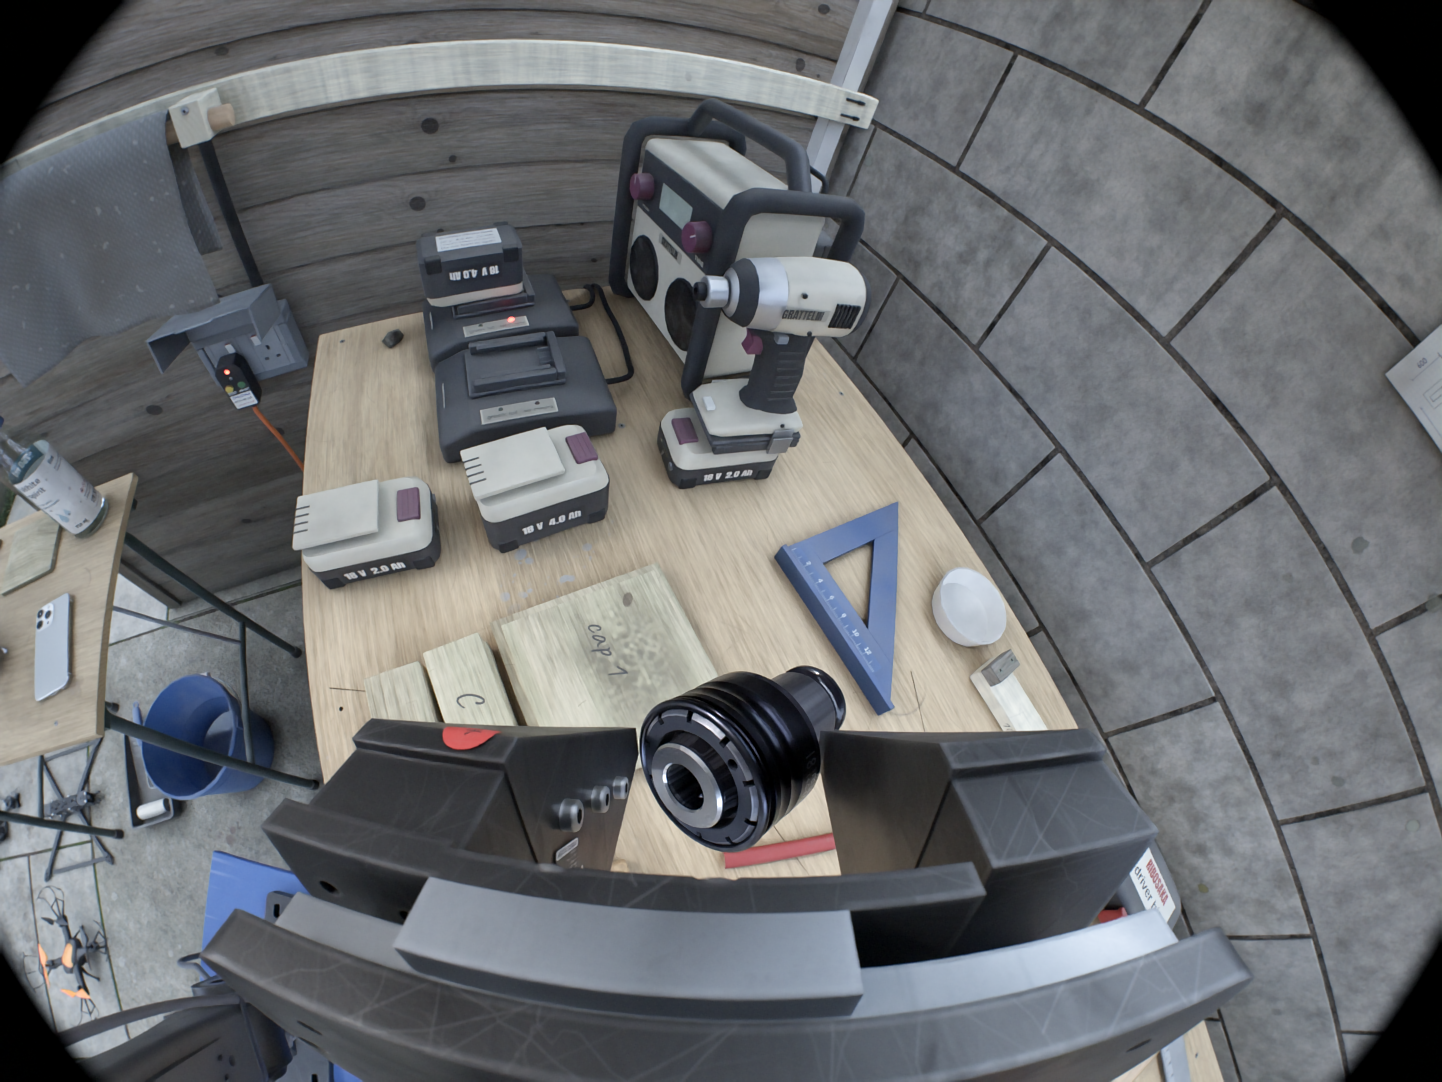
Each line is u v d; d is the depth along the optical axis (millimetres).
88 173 164
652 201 472
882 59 632
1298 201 252
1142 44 303
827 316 351
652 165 445
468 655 324
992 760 55
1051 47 399
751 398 447
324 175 477
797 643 434
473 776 55
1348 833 301
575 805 76
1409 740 243
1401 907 211
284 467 863
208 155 340
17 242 151
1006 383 706
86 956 420
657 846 324
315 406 440
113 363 465
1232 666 464
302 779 842
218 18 226
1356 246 217
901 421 945
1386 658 274
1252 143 265
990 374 724
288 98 259
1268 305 329
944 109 589
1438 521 210
